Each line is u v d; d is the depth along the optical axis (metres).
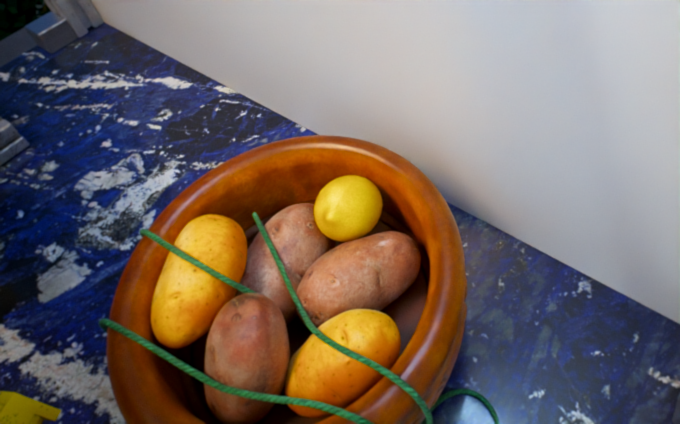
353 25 0.476
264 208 0.518
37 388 0.470
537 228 0.525
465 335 0.494
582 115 0.393
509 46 0.389
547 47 0.370
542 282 0.527
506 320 0.503
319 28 0.508
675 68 0.325
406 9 0.424
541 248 0.545
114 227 0.577
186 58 0.733
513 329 0.497
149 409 0.344
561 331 0.495
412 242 0.466
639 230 0.442
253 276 0.437
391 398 0.346
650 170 0.392
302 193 0.527
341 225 0.439
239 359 0.354
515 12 0.365
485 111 0.452
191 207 0.452
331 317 0.415
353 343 0.371
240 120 0.678
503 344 0.488
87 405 0.461
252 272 0.439
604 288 0.522
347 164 0.490
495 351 0.484
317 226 0.468
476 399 0.458
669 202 0.402
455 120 0.484
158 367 0.382
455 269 0.407
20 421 0.304
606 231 0.468
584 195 0.452
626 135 0.382
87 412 0.457
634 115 0.367
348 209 0.440
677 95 0.337
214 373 0.361
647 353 0.481
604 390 0.461
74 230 0.576
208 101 0.702
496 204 0.538
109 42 0.786
